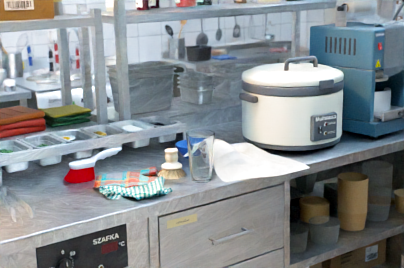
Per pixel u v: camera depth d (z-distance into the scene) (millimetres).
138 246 1885
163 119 2449
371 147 2342
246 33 5468
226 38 5355
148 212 1834
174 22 5038
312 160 2198
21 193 1938
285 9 2887
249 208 2104
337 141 2351
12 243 1616
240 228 2096
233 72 2902
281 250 2223
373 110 2432
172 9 2738
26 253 1687
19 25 2215
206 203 2010
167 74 2696
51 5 2312
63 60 2643
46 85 3892
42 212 1781
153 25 4935
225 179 2016
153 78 2670
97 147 2171
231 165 2073
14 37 4343
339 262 2919
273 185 2163
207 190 1938
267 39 5521
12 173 2133
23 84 3937
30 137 2210
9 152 2084
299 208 2554
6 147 2166
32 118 2394
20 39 4201
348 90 2482
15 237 1619
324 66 2379
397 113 2470
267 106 2261
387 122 2455
